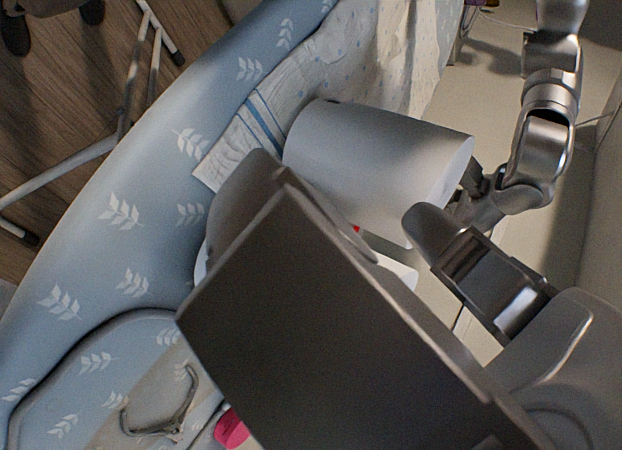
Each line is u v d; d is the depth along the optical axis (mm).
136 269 188
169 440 271
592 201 523
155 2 876
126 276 183
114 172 161
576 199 560
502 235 567
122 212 168
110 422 199
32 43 624
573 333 52
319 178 247
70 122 812
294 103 261
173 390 255
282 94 243
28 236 775
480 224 352
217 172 217
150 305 207
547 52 274
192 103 183
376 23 319
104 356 183
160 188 185
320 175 245
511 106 718
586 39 762
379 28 331
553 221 557
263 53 213
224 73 193
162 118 174
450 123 744
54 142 790
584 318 53
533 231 562
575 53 256
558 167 235
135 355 207
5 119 640
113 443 206
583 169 583
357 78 329
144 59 938
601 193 480
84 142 874
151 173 176
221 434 333
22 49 596
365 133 227
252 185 64
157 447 257
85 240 153
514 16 895
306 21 235
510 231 577
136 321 200
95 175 164
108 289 174
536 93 265
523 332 72
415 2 387
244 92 214
